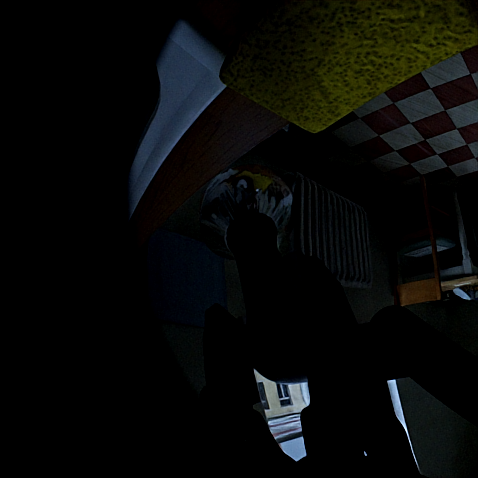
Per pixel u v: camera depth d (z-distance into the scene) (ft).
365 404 0.226
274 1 0.241
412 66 0.376
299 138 5.083
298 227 5.074
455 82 4.709
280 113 0.388
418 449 6.121
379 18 0.293
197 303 2.510
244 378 0.241
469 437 9.286
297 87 0.354
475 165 7.476
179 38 0.249
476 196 9.315
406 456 0.193
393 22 0.303
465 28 0.332
